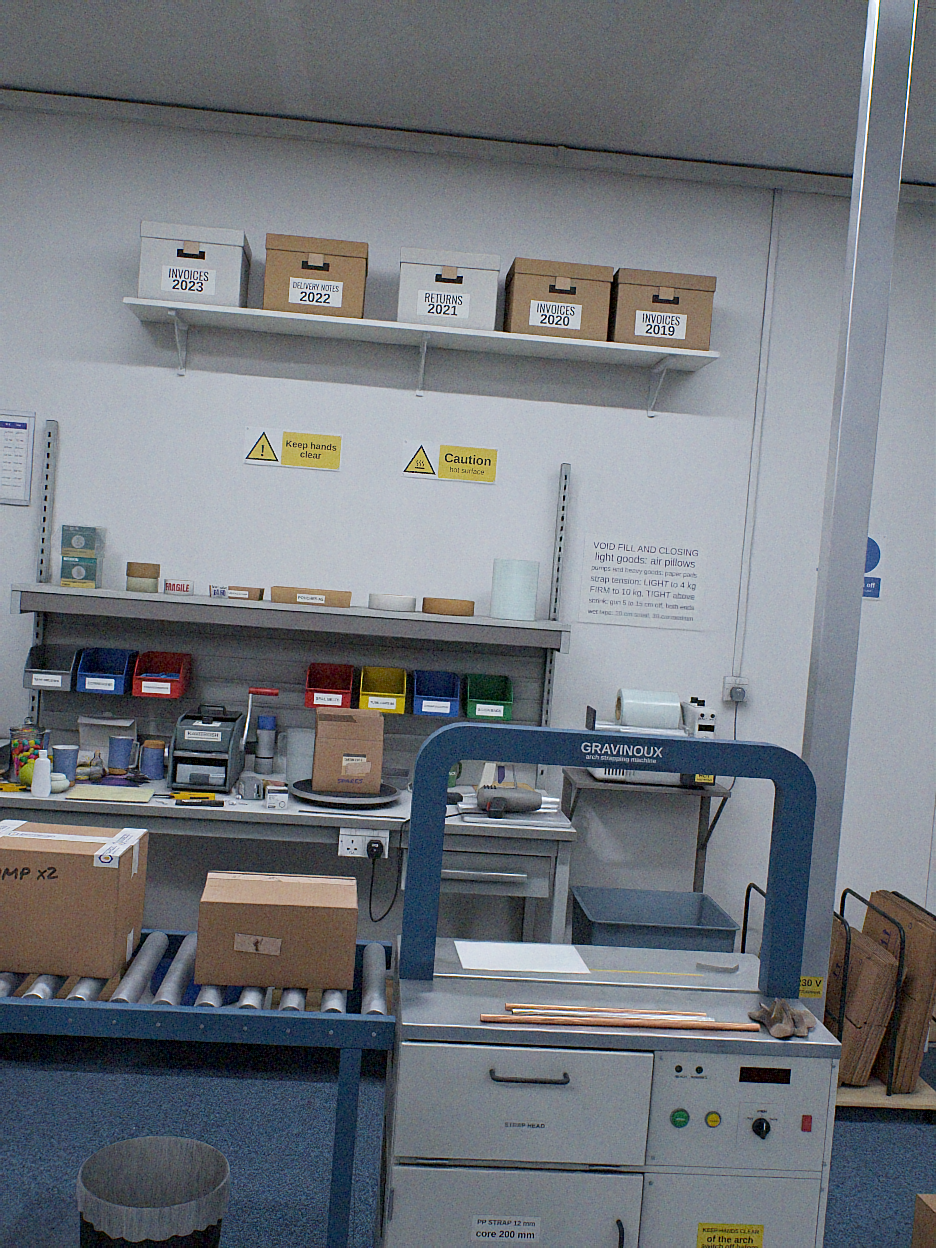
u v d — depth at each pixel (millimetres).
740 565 4400
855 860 4489
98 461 4210
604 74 3617
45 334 4176
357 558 4295
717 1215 2352
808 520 4411
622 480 4352
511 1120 2294
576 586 4359
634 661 4388
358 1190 3220
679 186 4315
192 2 3350
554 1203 2309
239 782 3796
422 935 2524
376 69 3709
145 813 3547
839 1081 3943
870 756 4473
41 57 3815
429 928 2524
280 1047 4118
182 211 4190
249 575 4269
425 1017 2320
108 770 3935
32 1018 2258
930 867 4498
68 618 4190
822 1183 2365
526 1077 2293
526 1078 2258
